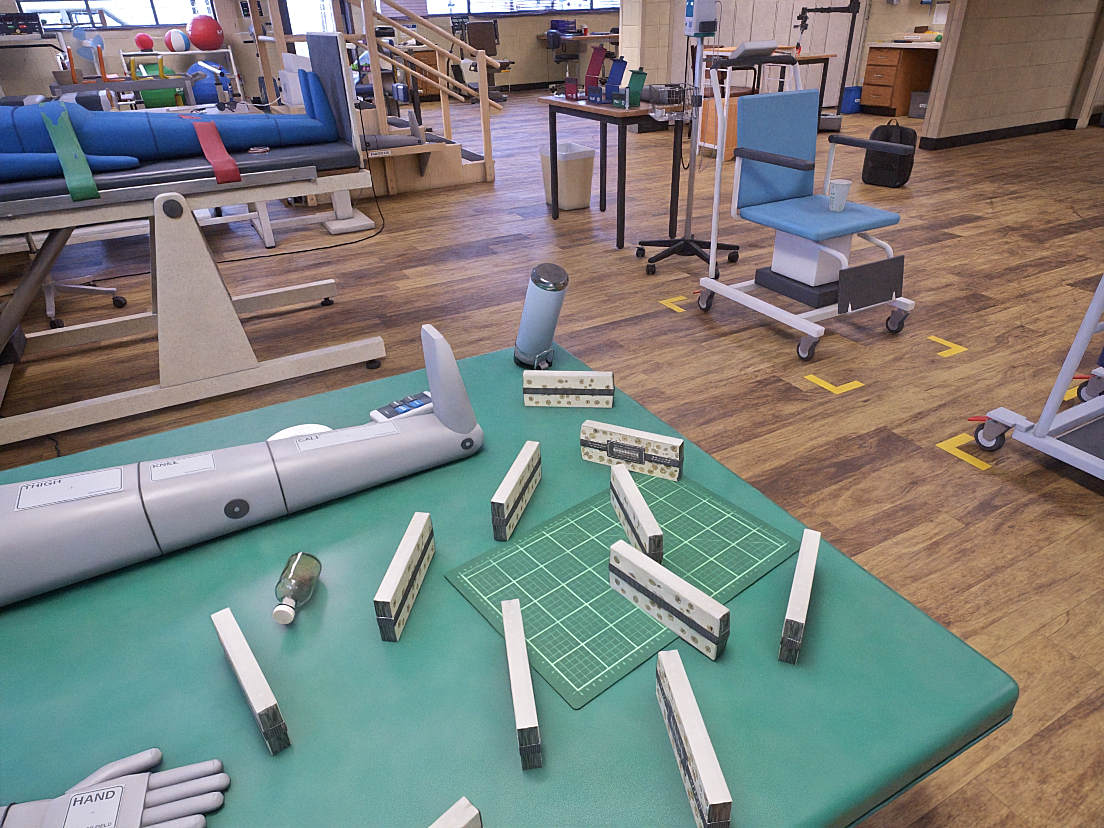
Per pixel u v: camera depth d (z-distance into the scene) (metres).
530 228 4.500
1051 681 1.431
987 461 2.111
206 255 2.330
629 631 0.922
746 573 1.009
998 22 6.065
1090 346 2.772
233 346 2.497
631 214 4.729
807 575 0.905
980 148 6.393
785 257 2.905
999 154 6.130
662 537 0.980
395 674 0.877
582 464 1.267
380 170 5.357
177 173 2.258
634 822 0.709
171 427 2.430
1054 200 4.726
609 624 0.933
